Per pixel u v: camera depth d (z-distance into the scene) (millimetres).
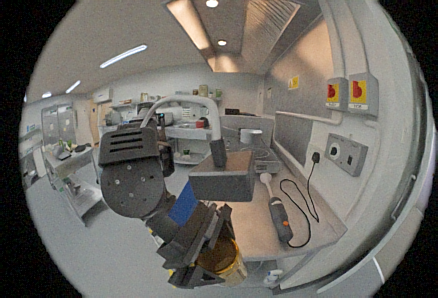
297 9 354
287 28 582
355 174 277
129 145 83
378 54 114
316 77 549
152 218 112
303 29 531
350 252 334
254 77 2532
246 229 406
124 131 86
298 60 726
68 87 1336
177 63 2414
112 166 75
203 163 97
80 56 661
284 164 973
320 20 334
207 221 140
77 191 984
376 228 277
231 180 74
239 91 2650
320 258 336
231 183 75
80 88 1966
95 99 2640
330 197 427
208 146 3068
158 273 643
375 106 190
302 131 762
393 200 212
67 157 649
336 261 354
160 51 1651
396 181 180
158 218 115
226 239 160
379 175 188
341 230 283
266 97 1804
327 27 314
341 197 356
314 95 597
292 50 788
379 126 189
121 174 77
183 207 105
